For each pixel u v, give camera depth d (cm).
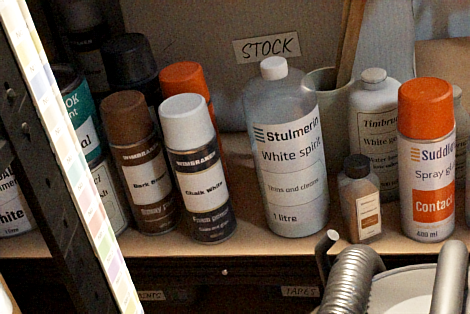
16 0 43.7
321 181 81.9
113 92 90.4
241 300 111.6
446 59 117.2
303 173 79.3
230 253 85.1
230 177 99.1
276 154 77.6
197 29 99.3
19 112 43.3
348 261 56.1
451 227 80.2
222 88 104.8
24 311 118.8
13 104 42.7
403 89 72.4
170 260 87.3
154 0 97.6
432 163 73.5
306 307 107.8
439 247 79.4
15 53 43.5
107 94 115.7
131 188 86.5
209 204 83.4
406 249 80.1
